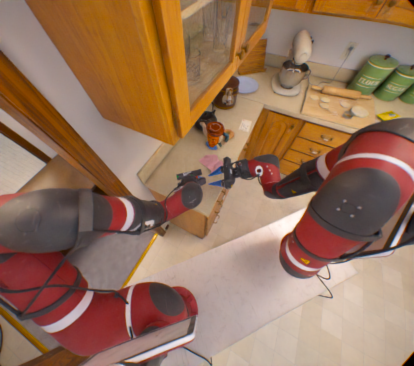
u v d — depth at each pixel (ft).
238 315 2.438
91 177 2.303
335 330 4.371
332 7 3.382
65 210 0.811
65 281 1.261
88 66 1.348
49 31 1.247
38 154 5.904
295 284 2.631
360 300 4.691
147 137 2.845
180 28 1.035
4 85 1.165
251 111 4.303
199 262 2.802
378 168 0.792
